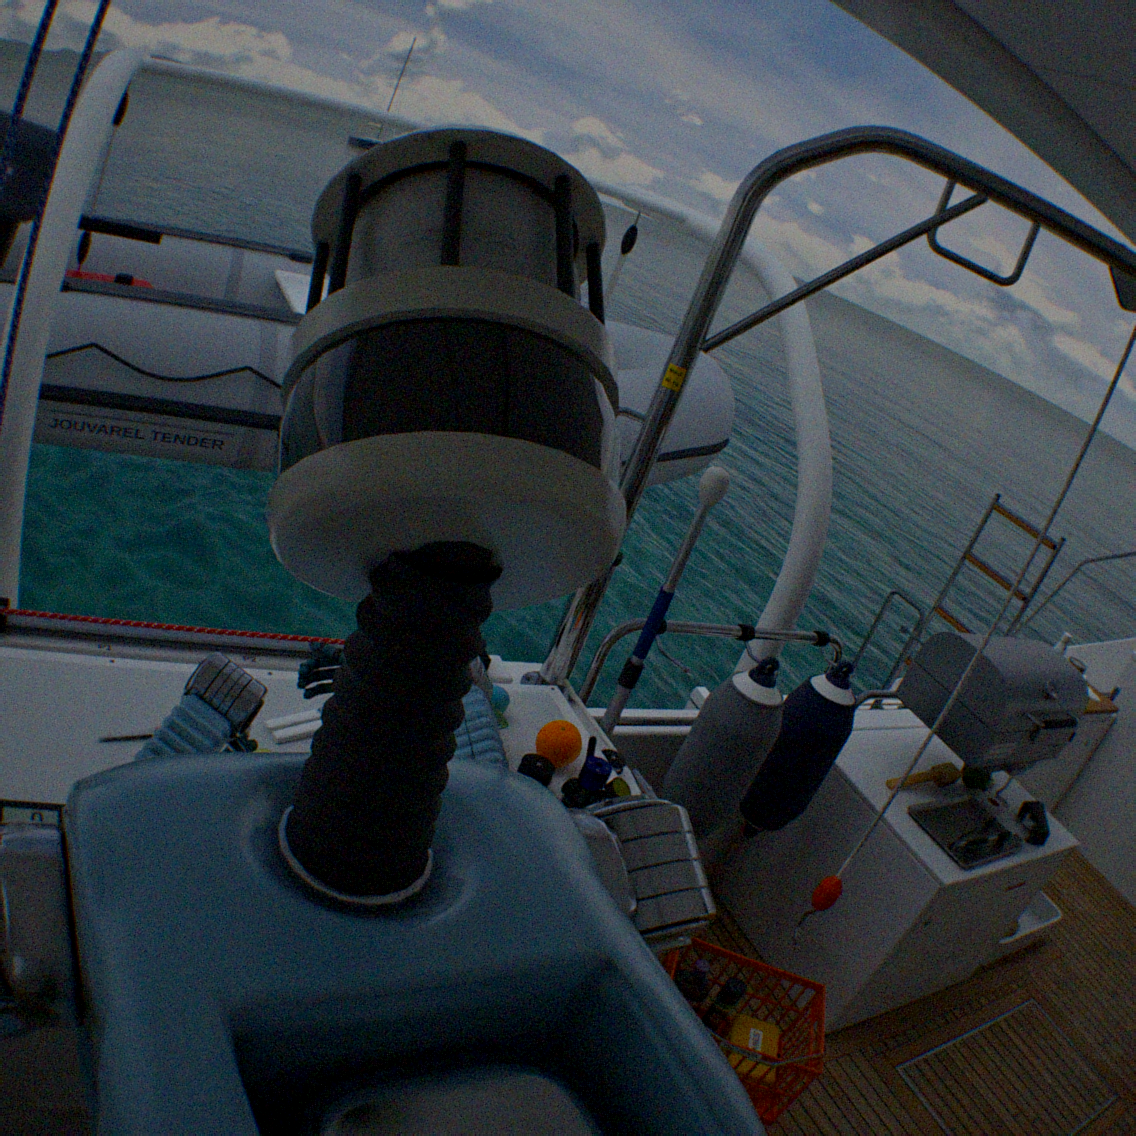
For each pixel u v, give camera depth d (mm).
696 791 1971
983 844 2141
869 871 2132
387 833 373
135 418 1962
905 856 2044
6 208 2004
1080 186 1297
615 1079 378
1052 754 2275
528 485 296
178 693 1250
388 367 298
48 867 345
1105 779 3549
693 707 4874
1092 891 3315
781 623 2294
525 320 315
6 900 326
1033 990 2596
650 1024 365
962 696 2099
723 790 1955
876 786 2237
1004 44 935
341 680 363
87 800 365
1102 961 2856
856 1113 1943
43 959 323
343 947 335
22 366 1246
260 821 397
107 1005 286
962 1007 2432
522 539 328
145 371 1907
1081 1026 2470
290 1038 312
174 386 1972
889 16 939
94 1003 296
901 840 2062
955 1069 2170
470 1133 315
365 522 307
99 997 292
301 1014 307
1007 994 2546
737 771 1935
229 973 302
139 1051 267
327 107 2115
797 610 2286
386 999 326
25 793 946
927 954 2193
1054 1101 2112
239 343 2067
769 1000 2068
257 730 1254
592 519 319
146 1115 247
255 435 2130
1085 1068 2275
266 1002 298
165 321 1974
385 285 311
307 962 321
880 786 2244
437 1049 366
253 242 3030
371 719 351
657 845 551
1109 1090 2193
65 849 369
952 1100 2051
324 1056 330
